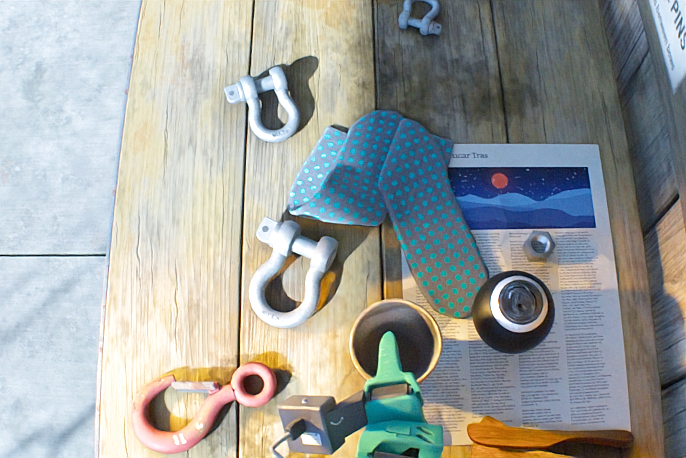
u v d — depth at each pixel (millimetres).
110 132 1922
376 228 870
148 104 924
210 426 778
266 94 930
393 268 853
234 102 909
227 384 805
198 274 848
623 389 805
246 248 860
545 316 764
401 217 865
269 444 783
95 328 1739
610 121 924
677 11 707
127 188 885
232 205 878
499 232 869
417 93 932
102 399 796
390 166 872
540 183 891
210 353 817
